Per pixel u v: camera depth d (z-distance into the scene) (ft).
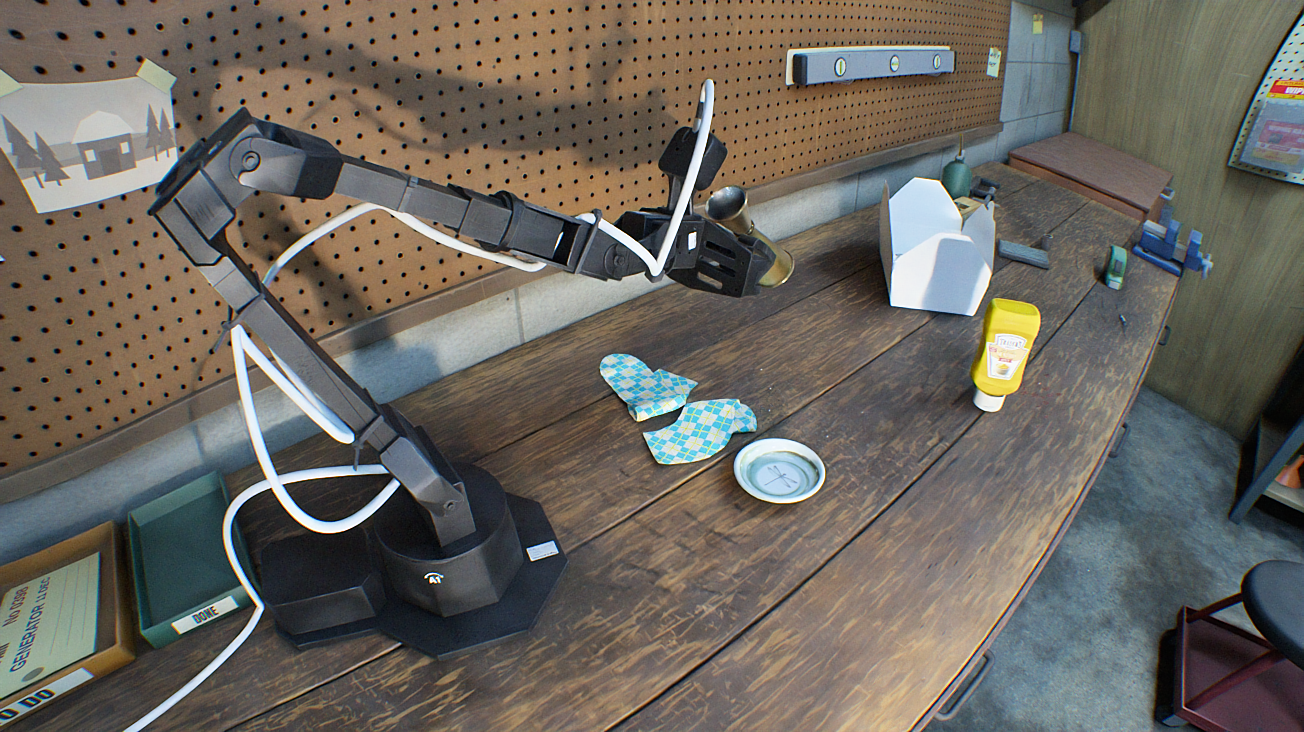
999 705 4.178
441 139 2.333
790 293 3.502
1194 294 6.689
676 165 1.859
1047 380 2.832
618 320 3.255
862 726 1.513
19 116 1.282
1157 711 3.731
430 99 2.228
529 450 2.456
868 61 3.739
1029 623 4.820
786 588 1.934
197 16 1.481
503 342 3.013
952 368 2.922
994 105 5.480
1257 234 5.738
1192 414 7.111
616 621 1.835
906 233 3.836
